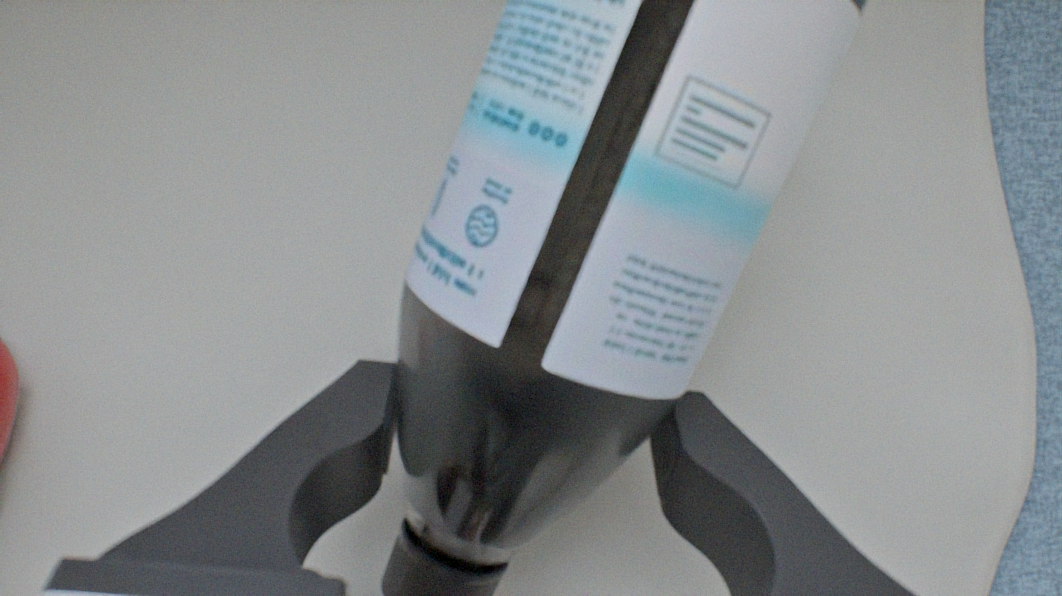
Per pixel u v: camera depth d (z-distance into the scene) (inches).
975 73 8.62
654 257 5.65
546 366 5.78
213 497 5.69
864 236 8.53
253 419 8.17
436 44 8.38
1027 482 8.37
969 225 8.57
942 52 8.61
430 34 8.37
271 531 5.51
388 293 8.23
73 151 8.18
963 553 8.46
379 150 8.32
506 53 5.91
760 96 5.49
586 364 5.80
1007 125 8.68
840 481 8.46
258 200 8.24
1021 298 8.54
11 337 8.11
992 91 8.68
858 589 5.74
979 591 8.47
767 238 8.47
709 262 5.88
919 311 8.53
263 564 5.28
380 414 6.63
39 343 8.11
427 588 7.07
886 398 8.43
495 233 5.78
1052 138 8.70
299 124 8.29
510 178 5.72
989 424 8.46
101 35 8.23
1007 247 8.58
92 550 8.07
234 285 8.21
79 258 8.16
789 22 5.37
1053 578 8.59
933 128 8.58
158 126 8.22
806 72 5.64
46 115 8.18
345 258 8.24
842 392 8.45
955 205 8.57
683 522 7.00
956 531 8.43
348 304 8.21
